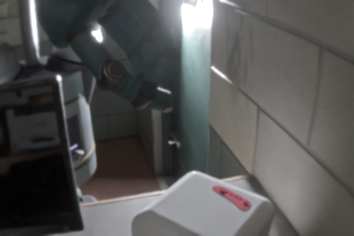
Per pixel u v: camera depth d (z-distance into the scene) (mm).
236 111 1067
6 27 2390
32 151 580
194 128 1908
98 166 2688
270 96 856
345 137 595
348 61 559
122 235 799
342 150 608
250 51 922
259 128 937
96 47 489
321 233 693
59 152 594
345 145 598
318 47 639
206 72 1610
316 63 655
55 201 617
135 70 577
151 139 2546
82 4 471
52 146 588
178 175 2398
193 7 1688
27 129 568
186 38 1822
